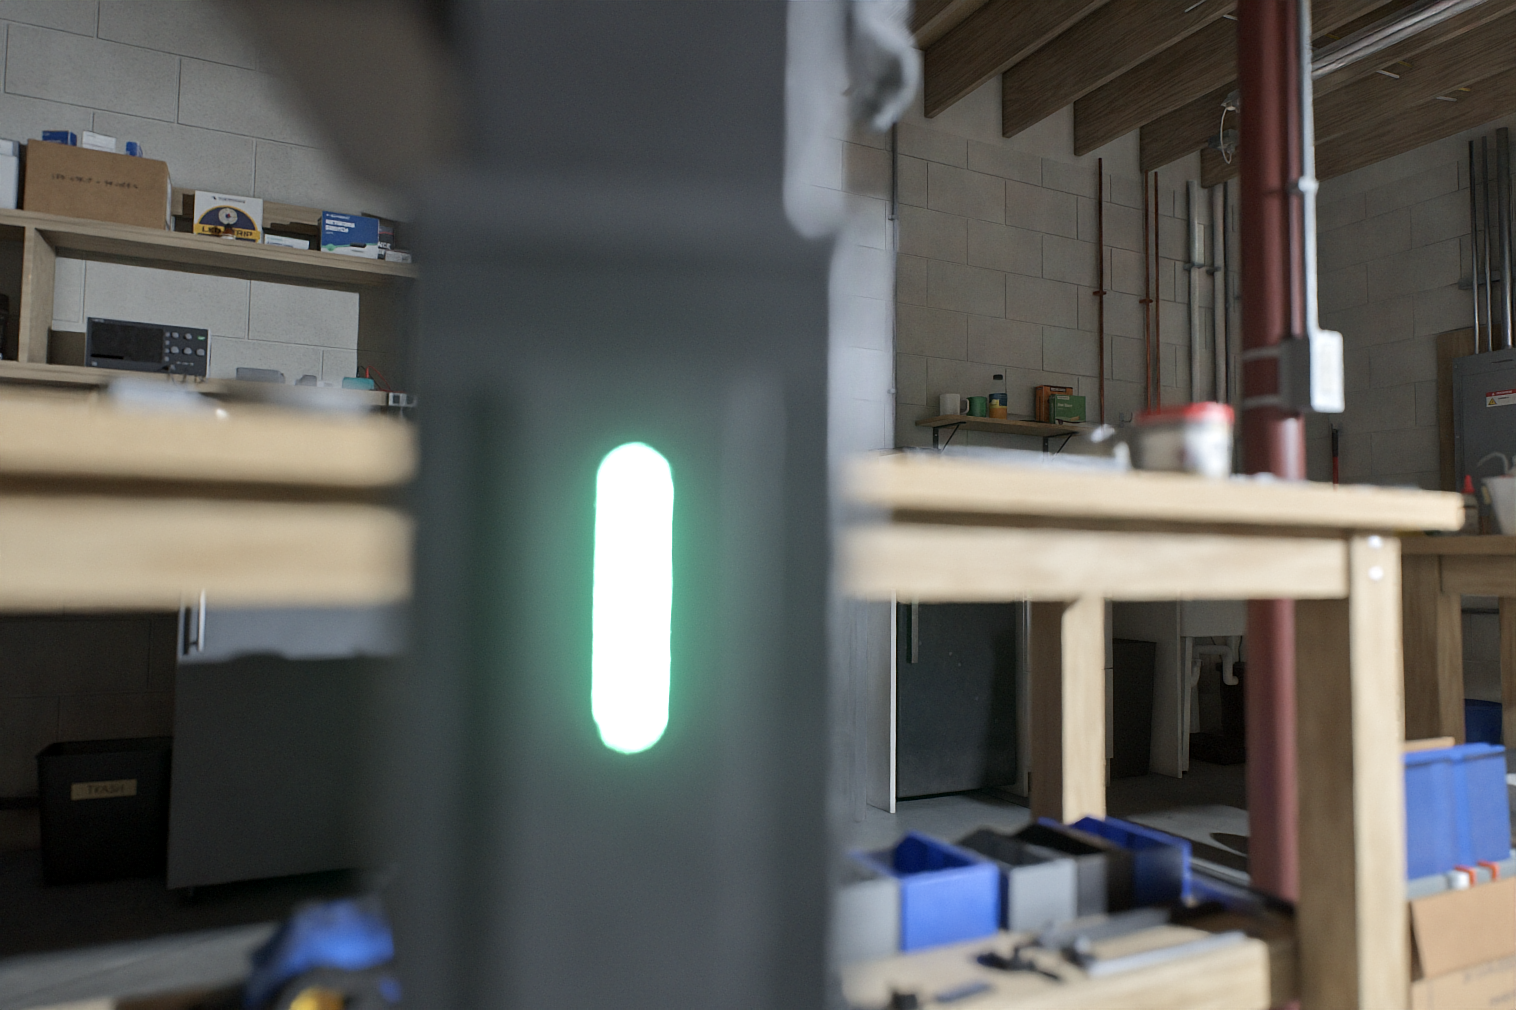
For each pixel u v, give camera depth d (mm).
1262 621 1589
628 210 341
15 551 643
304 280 2967
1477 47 3640
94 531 663
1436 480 4306
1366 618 1245
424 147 528
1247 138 1645
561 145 356
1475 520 2147
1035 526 1025
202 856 2173
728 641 338
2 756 2590
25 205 2449
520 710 326
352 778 2314
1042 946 1241
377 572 740
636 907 328
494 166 352
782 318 349
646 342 341
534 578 329
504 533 331
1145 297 4535
